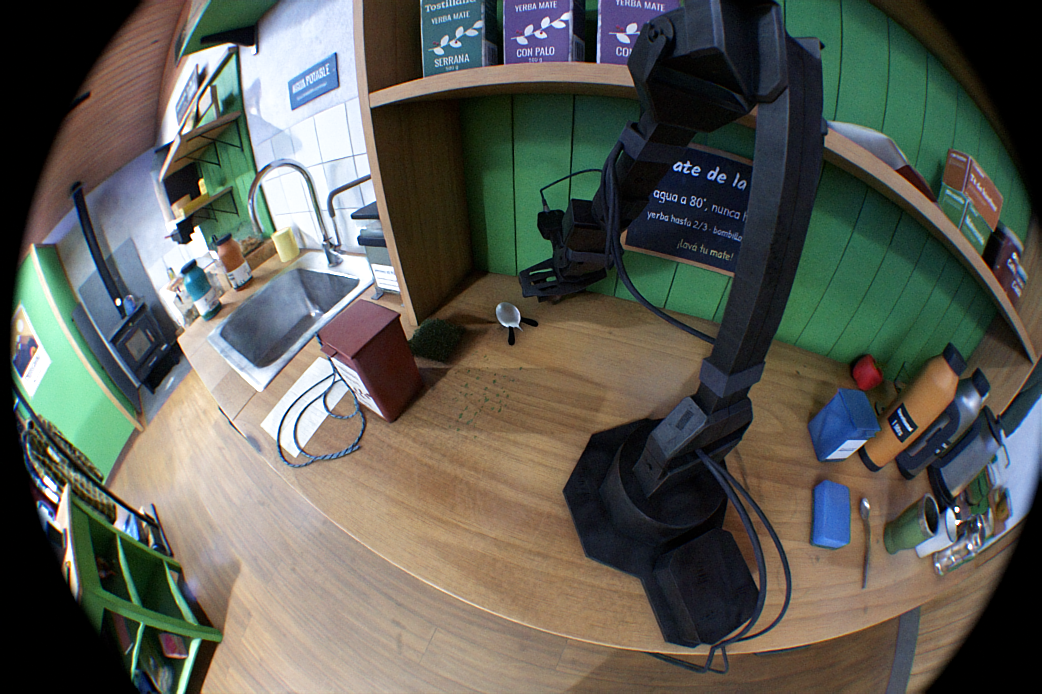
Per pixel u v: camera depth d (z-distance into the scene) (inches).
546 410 16.54
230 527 32.53
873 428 9.54
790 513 10.81
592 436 14.91
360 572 33.92
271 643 19.29
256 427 14.40
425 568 10.25
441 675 23.60
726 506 11.56
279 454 13.20
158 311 59.32
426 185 17.75
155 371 58.89
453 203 21.36
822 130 3.64
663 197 17.40
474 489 13.18
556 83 9.12
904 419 8.52
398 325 14.04
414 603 31.75
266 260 35.24
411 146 15.05
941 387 5.74
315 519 38.97
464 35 9.64
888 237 10.59
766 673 17.34
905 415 8.47
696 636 6.42
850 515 9.46
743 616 6.46
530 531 11.77
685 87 5.07
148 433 39.79
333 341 12.42
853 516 9.33
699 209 16.93
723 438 8.92
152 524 20.71
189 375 59.83
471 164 20.53
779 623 6.71
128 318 36.72
